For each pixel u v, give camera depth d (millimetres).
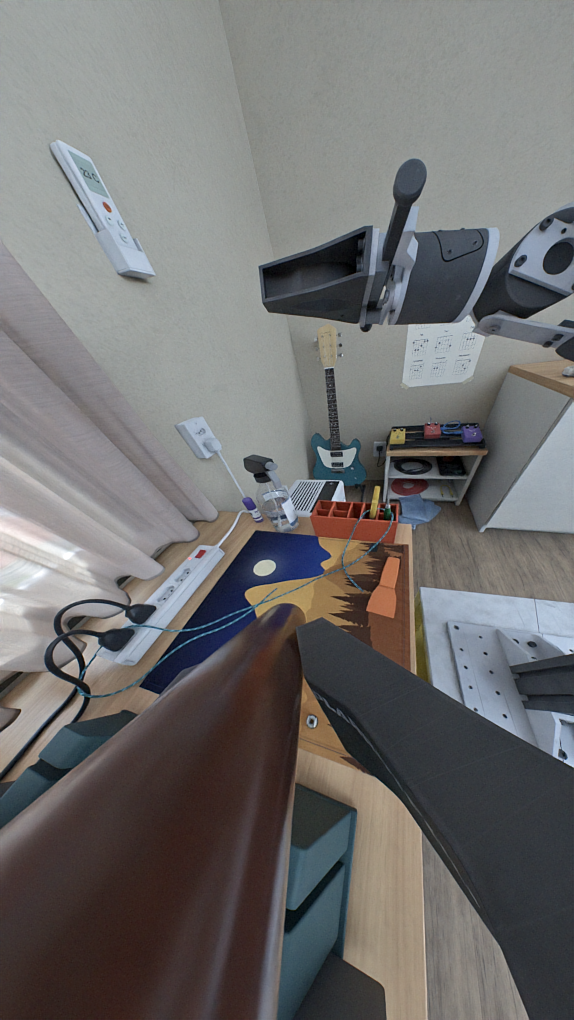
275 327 956
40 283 336
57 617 298
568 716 272
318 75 608
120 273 422
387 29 548
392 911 177
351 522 455
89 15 357
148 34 433
